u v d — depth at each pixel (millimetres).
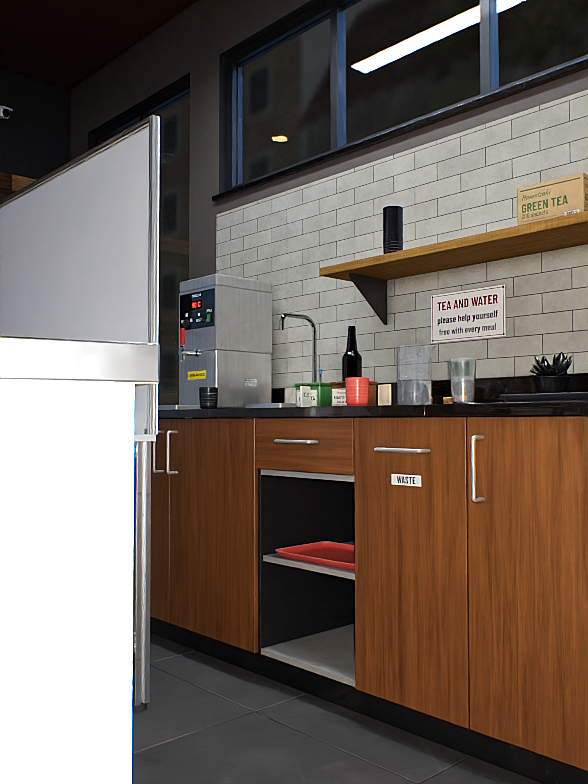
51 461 543
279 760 1898
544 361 2146
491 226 2511
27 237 3015
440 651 1902
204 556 2651
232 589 2530
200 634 2788
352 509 2757
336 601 2687
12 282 3117
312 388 2525
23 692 529
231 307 3104
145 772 1834
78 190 2692
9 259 3147
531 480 1728
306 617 2585
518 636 1743
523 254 2406
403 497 2002
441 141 2671
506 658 1764
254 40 3539
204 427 2670
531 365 2390
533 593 1718
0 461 527
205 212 3727
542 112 2384
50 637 539
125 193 2443
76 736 540
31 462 537
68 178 2754
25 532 533
